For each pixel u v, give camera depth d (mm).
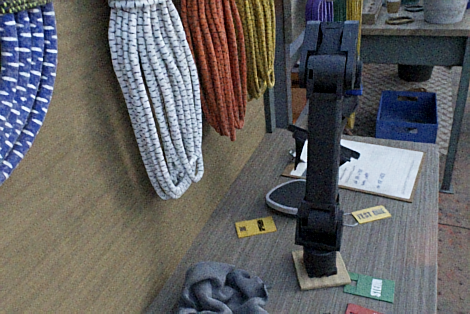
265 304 737
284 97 1344
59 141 542
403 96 2792
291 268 836
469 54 1867
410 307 734
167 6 609
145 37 570
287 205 949
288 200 964
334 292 777
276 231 930
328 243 775
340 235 756
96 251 632
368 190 1013
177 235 858
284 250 879
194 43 834
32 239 519
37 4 430
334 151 717
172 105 619
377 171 1074
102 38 593
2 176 432
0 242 478
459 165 2421
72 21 539
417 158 1105
